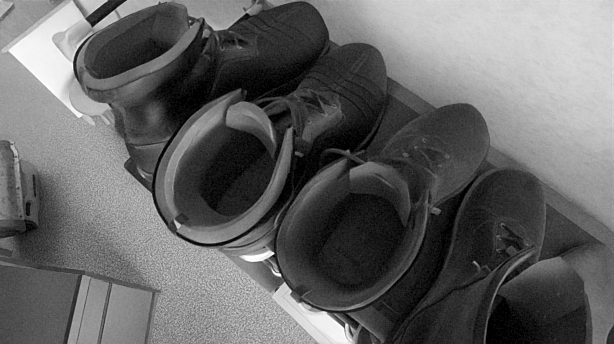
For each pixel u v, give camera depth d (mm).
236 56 415
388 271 286
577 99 408
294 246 285
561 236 454
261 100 329
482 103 521
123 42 358
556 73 403
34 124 2244
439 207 476
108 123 2216
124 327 1466
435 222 468
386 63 599
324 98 406
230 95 291
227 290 1880
